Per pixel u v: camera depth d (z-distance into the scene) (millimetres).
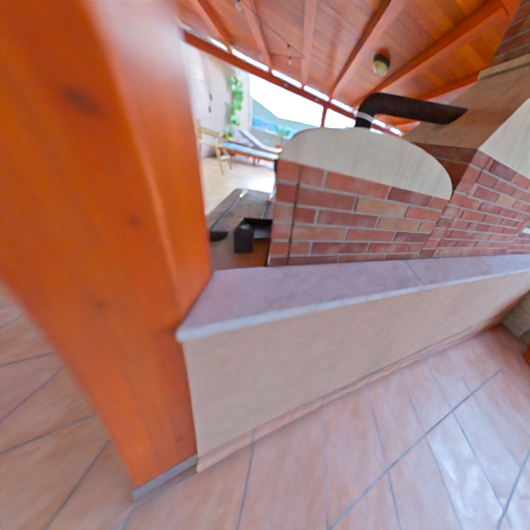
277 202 473
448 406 1195
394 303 723
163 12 238
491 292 1332
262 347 502
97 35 178
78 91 188
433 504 835
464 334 1705
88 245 249
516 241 1462
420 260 919
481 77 1085
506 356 1841
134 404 424
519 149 830
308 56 2297
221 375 488
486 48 1533
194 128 315
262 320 427
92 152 210
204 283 436
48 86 183
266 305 442
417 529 769
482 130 754
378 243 734
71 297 273
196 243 370
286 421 820
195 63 3173
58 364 815
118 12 188
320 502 719
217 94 4028
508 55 977
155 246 278
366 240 693
